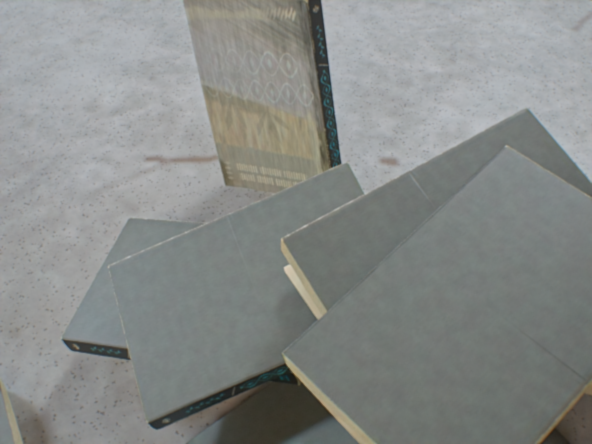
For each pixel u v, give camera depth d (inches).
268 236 17.18
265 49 20.50
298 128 21.54
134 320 16.76
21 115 28.04
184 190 24.68
